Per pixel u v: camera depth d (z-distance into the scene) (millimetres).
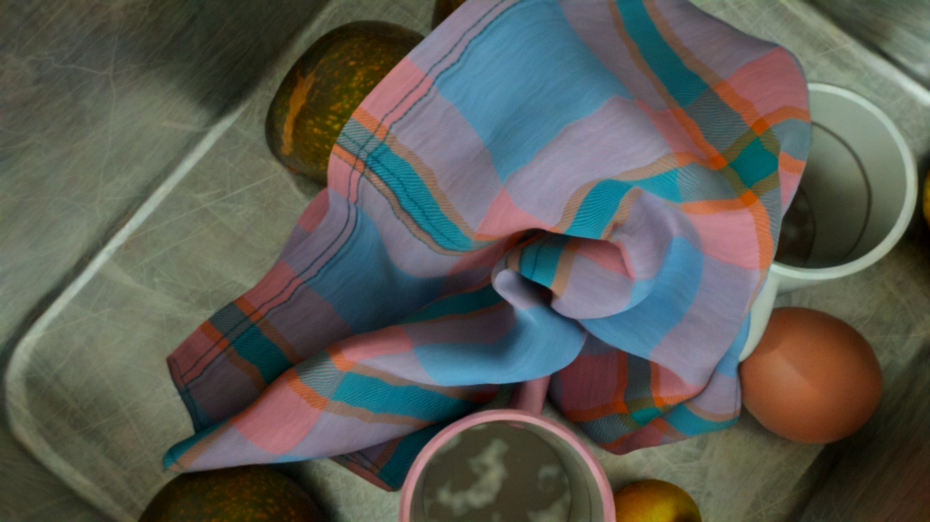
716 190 329
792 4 467
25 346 439
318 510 397
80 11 330
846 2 448
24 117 343
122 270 446
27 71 329
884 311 447
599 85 327
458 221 364
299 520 374
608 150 324
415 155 377
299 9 451
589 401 412
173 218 450
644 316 374
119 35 356
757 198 329
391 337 358
